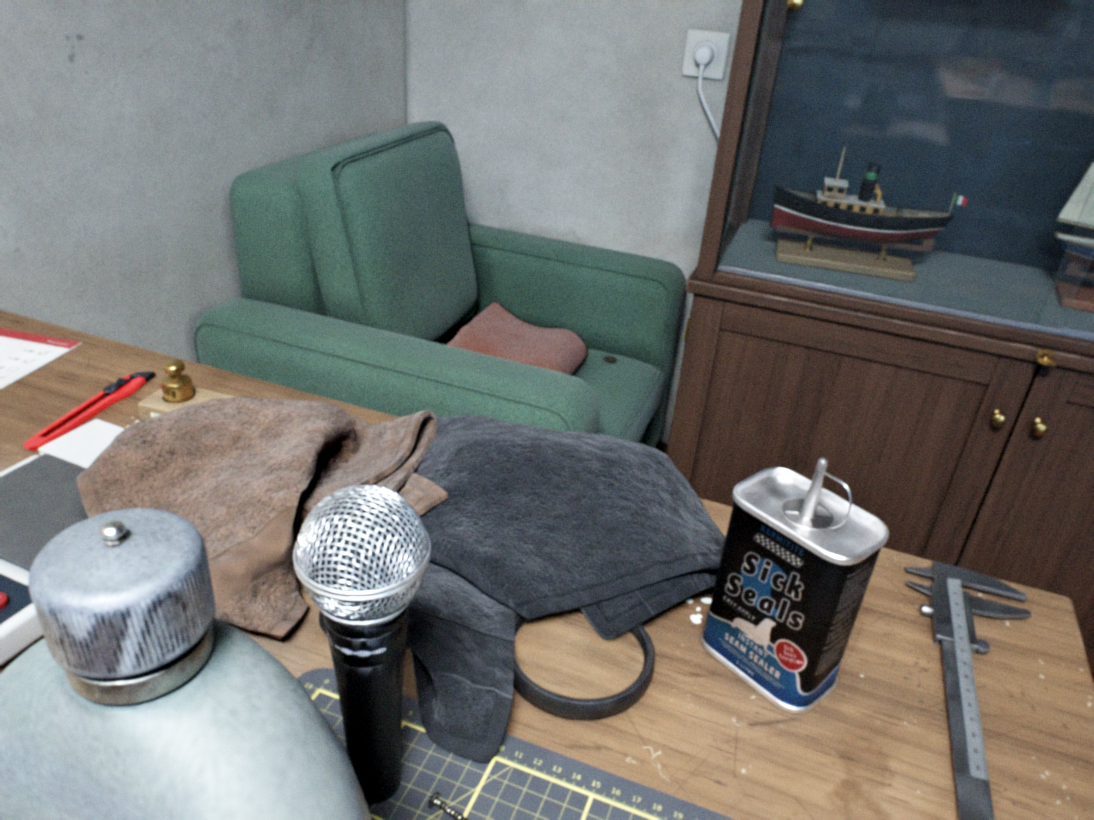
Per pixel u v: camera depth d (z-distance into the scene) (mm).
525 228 1914
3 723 211
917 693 457
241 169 1424
